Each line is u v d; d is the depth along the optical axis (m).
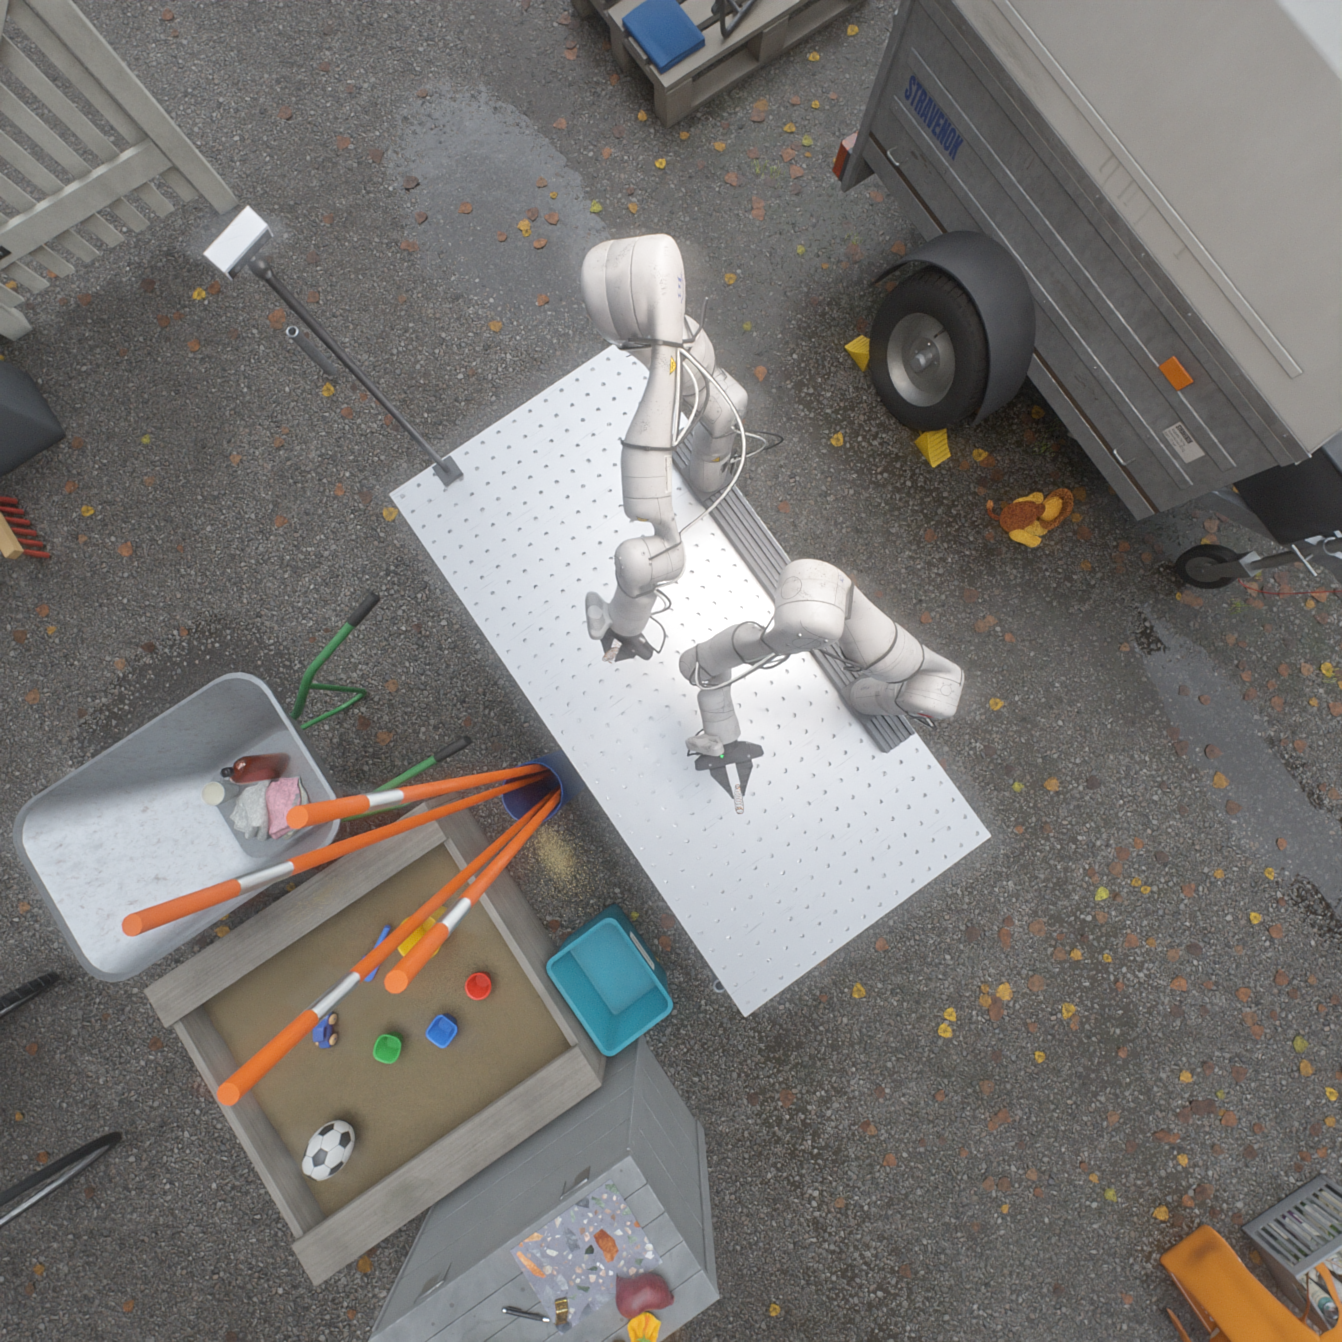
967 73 1.339
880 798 1.194
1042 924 1.956
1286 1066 1.920
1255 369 1.183
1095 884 1.967
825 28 2.218
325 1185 1.746
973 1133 1.904
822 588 0.591
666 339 0.532
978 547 2.059
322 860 0.752
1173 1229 1.882
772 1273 1.874
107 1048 1.934
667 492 0.634
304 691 1.607
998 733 2.006
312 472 2.087
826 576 0.596
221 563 2.061
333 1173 1.629
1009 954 1.950
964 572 2.052
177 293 2.141
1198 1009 1.935
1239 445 1.299
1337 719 2.009
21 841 1.407
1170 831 1.981
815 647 0.630
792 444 2.090
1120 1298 1.866
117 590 2.055
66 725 2.018
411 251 2.150
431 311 2.133
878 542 2.062
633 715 1.208
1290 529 1.566
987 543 2.060
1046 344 1.560
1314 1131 1.903
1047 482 2.077
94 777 1.456
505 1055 1.775
